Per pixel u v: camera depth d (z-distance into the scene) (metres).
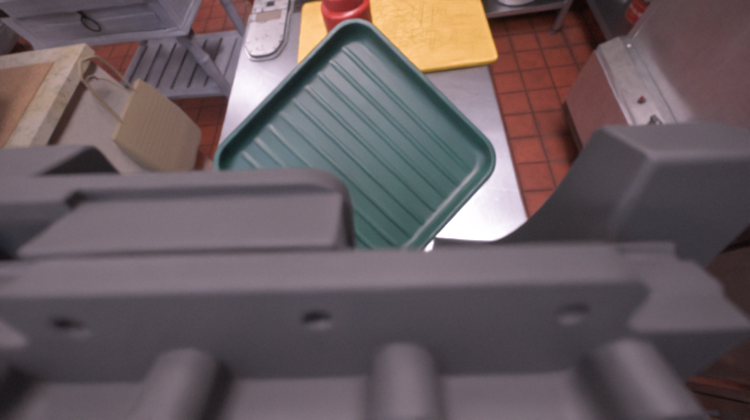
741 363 0.723
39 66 0.900
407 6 0.715
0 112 0.832
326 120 0.136
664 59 0.944
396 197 0.138
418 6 0.710
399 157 0.139
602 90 1.105
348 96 0.136
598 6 1.547
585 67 1.195
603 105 1.106
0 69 0.921
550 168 1.470
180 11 1.230
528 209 1.398
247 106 0.665
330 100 0.136
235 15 1.636
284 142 0.134
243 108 0.664
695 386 0.847
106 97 1.003
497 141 0.544
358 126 0.137
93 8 1.160
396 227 0.139
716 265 0.766
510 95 1.681
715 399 0.793
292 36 0.745
